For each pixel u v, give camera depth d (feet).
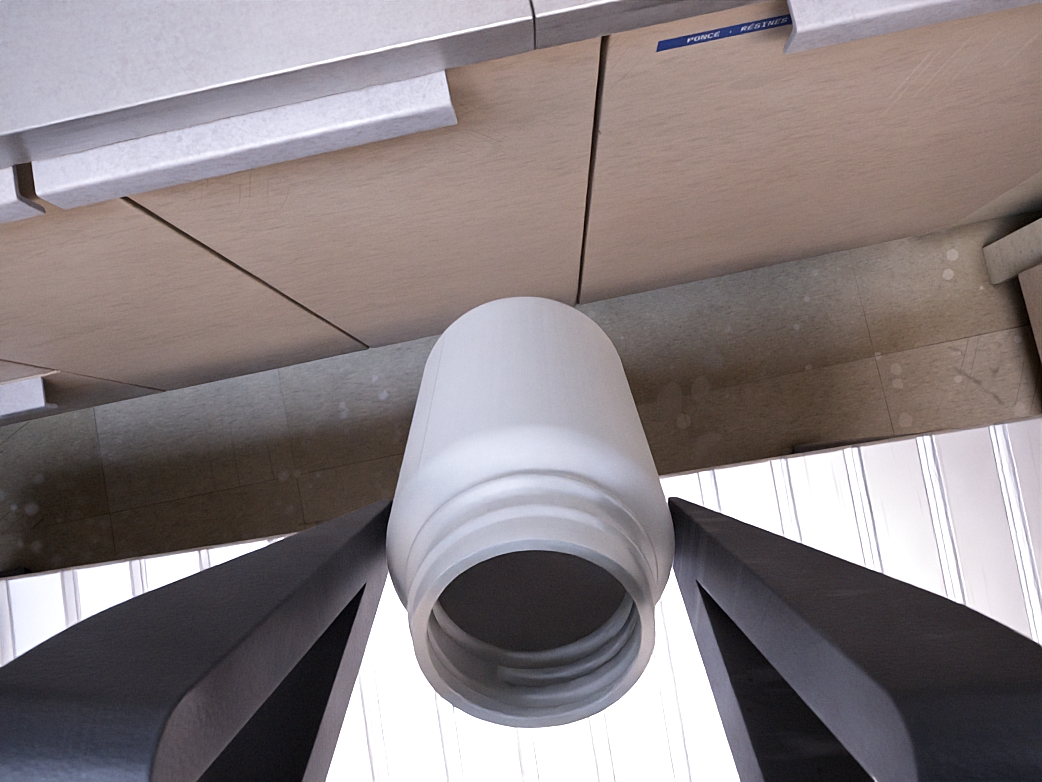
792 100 1.845
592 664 0.421
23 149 1.243
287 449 4.113
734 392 4.044
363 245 2.260
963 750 0.219
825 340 4.049
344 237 2.160
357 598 0.412
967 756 0.219
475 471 0.400
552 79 1.514
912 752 0.220
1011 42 1.761
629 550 0.380
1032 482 1.577
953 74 1.879
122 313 2.430
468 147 1.744
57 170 1.306
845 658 0.257
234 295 2.484
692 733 1.561
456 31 1.175
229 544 1.637
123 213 1.716
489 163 1.857
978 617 0.280
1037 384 3.985
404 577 0.425
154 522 4.107
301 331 3.149
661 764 1.558
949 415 3.989
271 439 4.121
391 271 2.575
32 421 4.184
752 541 0.376
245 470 4.112
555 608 0.509
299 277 2.437
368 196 1.907
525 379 0.458
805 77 1.733
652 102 1.705
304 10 1.188
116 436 4.157
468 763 1.573
